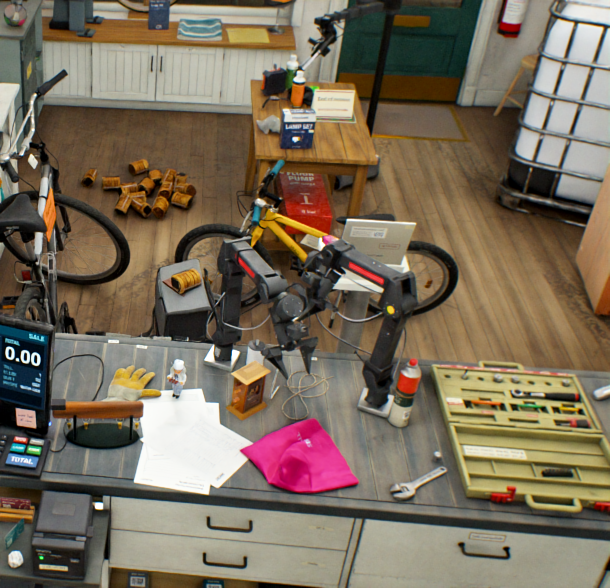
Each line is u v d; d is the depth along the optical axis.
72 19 6.469
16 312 3.517
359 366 2.989
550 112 5.190
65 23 6.594
